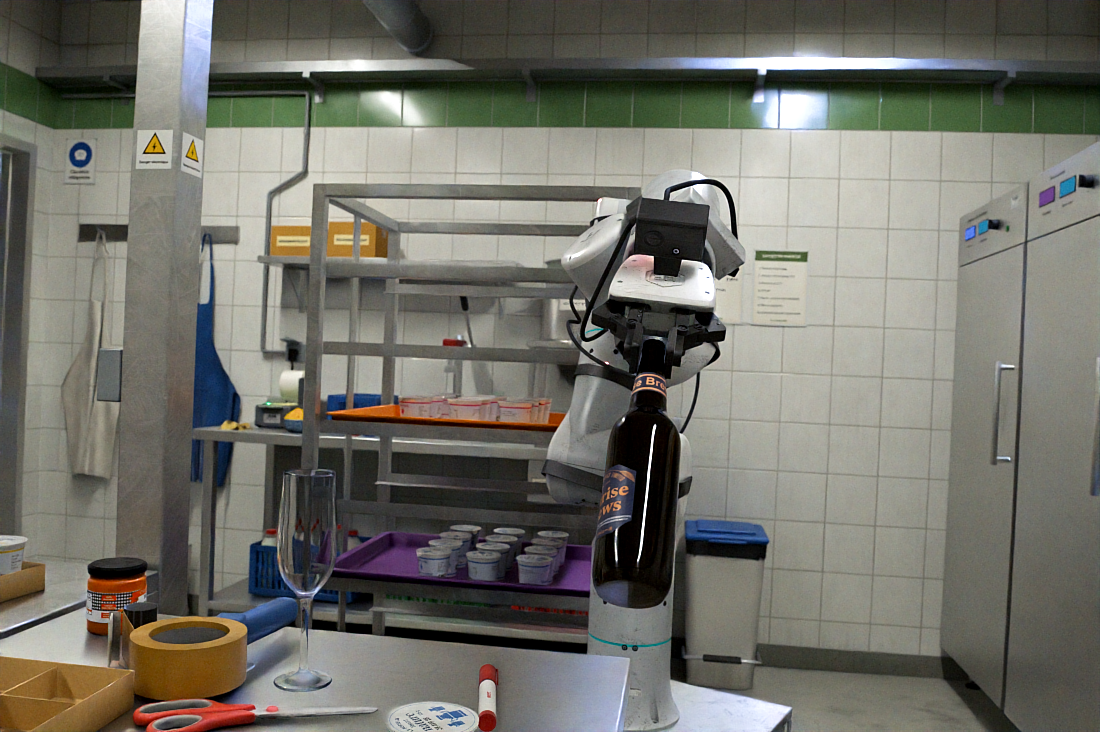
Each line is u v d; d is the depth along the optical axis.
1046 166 3.498
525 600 1.646
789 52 3.641
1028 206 2.826
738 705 1.378
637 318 0.815
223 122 3.987
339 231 3.685
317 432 1.695
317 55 3.927
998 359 3.018
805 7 3.632
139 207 1.360
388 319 2.122
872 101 3.592
